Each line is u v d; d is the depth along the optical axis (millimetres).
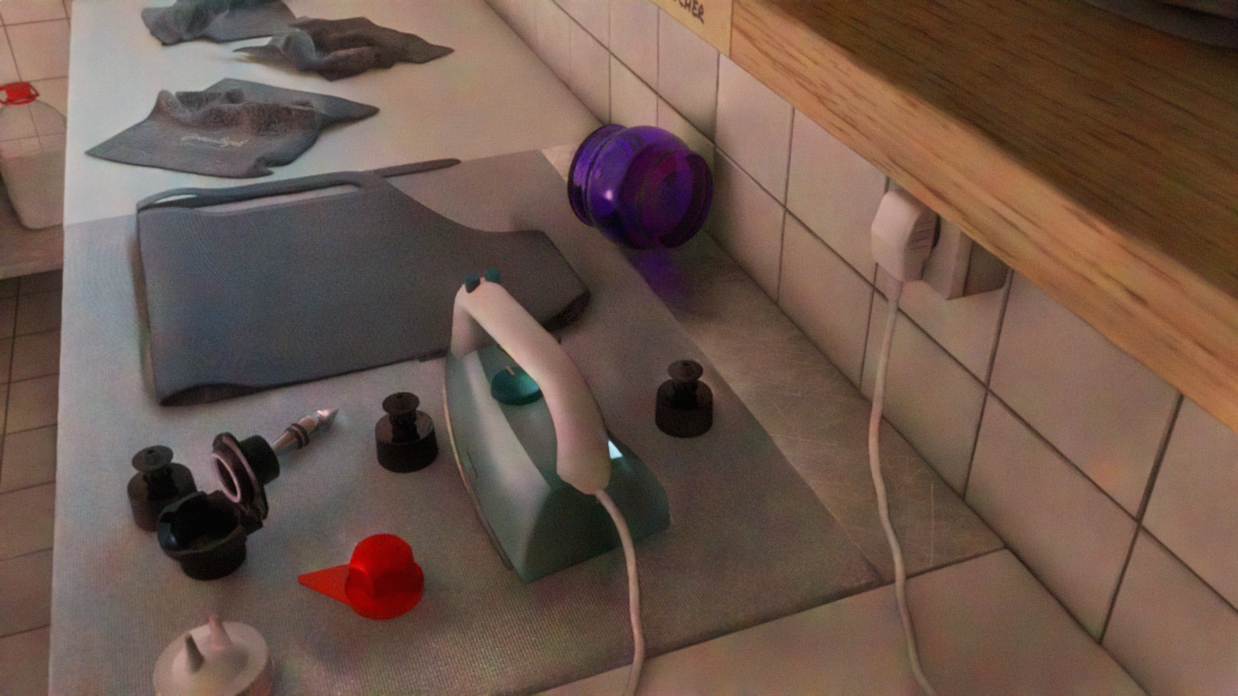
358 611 757
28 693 1827
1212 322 183
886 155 262
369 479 875
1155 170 216
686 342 1031
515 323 794
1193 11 291
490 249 1158
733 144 1114
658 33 1237
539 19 1634
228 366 973
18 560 2077
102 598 773
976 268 743
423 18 1815
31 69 2962
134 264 1154
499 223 1224
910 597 776
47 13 2909
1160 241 193
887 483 875
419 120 1470
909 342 888
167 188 1308
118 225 1224
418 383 980
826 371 999
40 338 2689
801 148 987
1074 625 755
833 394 971
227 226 1205
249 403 957
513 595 774
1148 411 662
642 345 1027
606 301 1090
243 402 958
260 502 780
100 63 1651
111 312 1078
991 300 780
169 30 1692
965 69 262
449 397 919
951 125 237
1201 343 186
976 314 800
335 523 834
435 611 762
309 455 899
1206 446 626
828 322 1006
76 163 1365
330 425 917
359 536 823
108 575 791
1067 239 211
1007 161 223
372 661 727
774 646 741
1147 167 217
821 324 1019
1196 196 207
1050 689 711
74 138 1427
